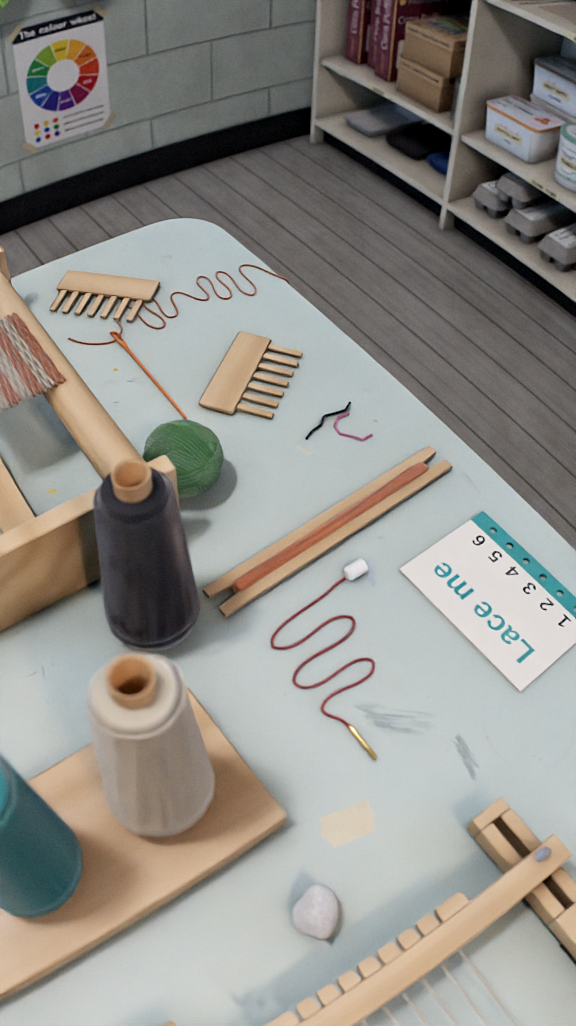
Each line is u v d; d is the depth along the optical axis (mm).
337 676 628
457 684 625
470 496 737
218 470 703
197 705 588
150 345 849
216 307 889
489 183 2078
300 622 656
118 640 643
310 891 504
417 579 679
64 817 533
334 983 489
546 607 664
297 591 674
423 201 2264
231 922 514
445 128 2003
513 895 485
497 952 499
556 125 1825
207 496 730
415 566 687
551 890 511
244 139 2412
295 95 2401
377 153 2290
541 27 1831
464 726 604
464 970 492
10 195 2098
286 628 653
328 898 503
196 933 508
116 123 2130
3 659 629
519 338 1925
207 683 623
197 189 2300
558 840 506
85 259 944
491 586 676
